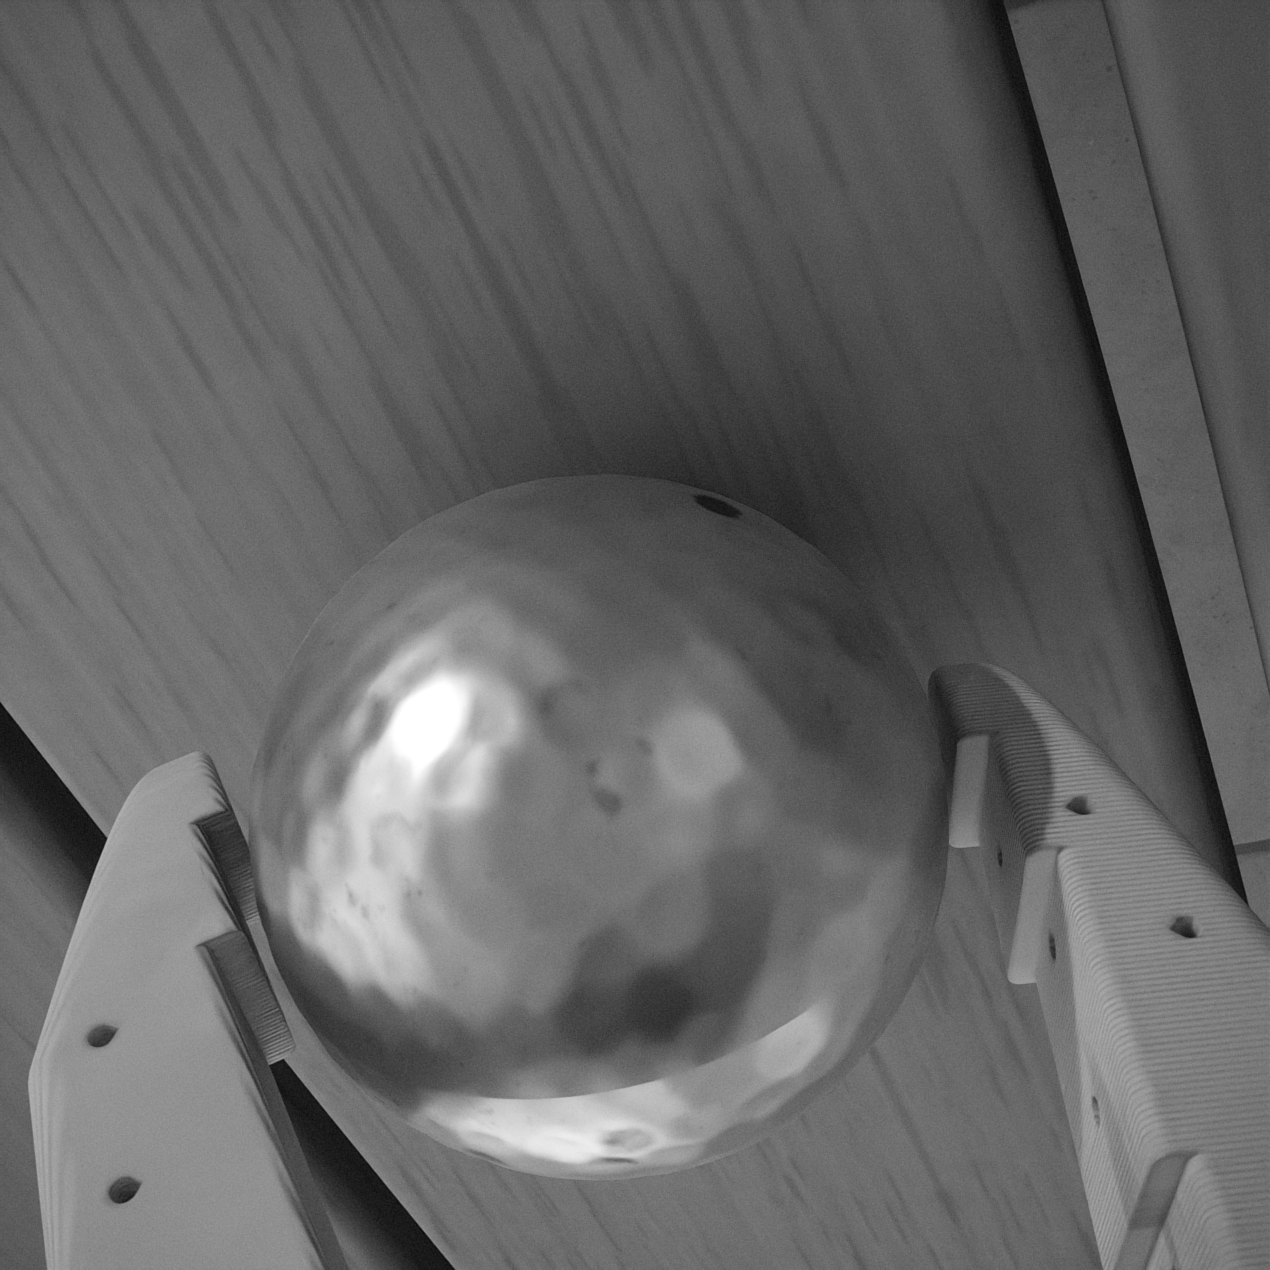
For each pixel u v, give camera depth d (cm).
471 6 9.2
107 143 10.1
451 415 10.9
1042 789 9.5
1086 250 86.7
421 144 9.8
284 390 11.0
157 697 13.0
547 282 10.2
